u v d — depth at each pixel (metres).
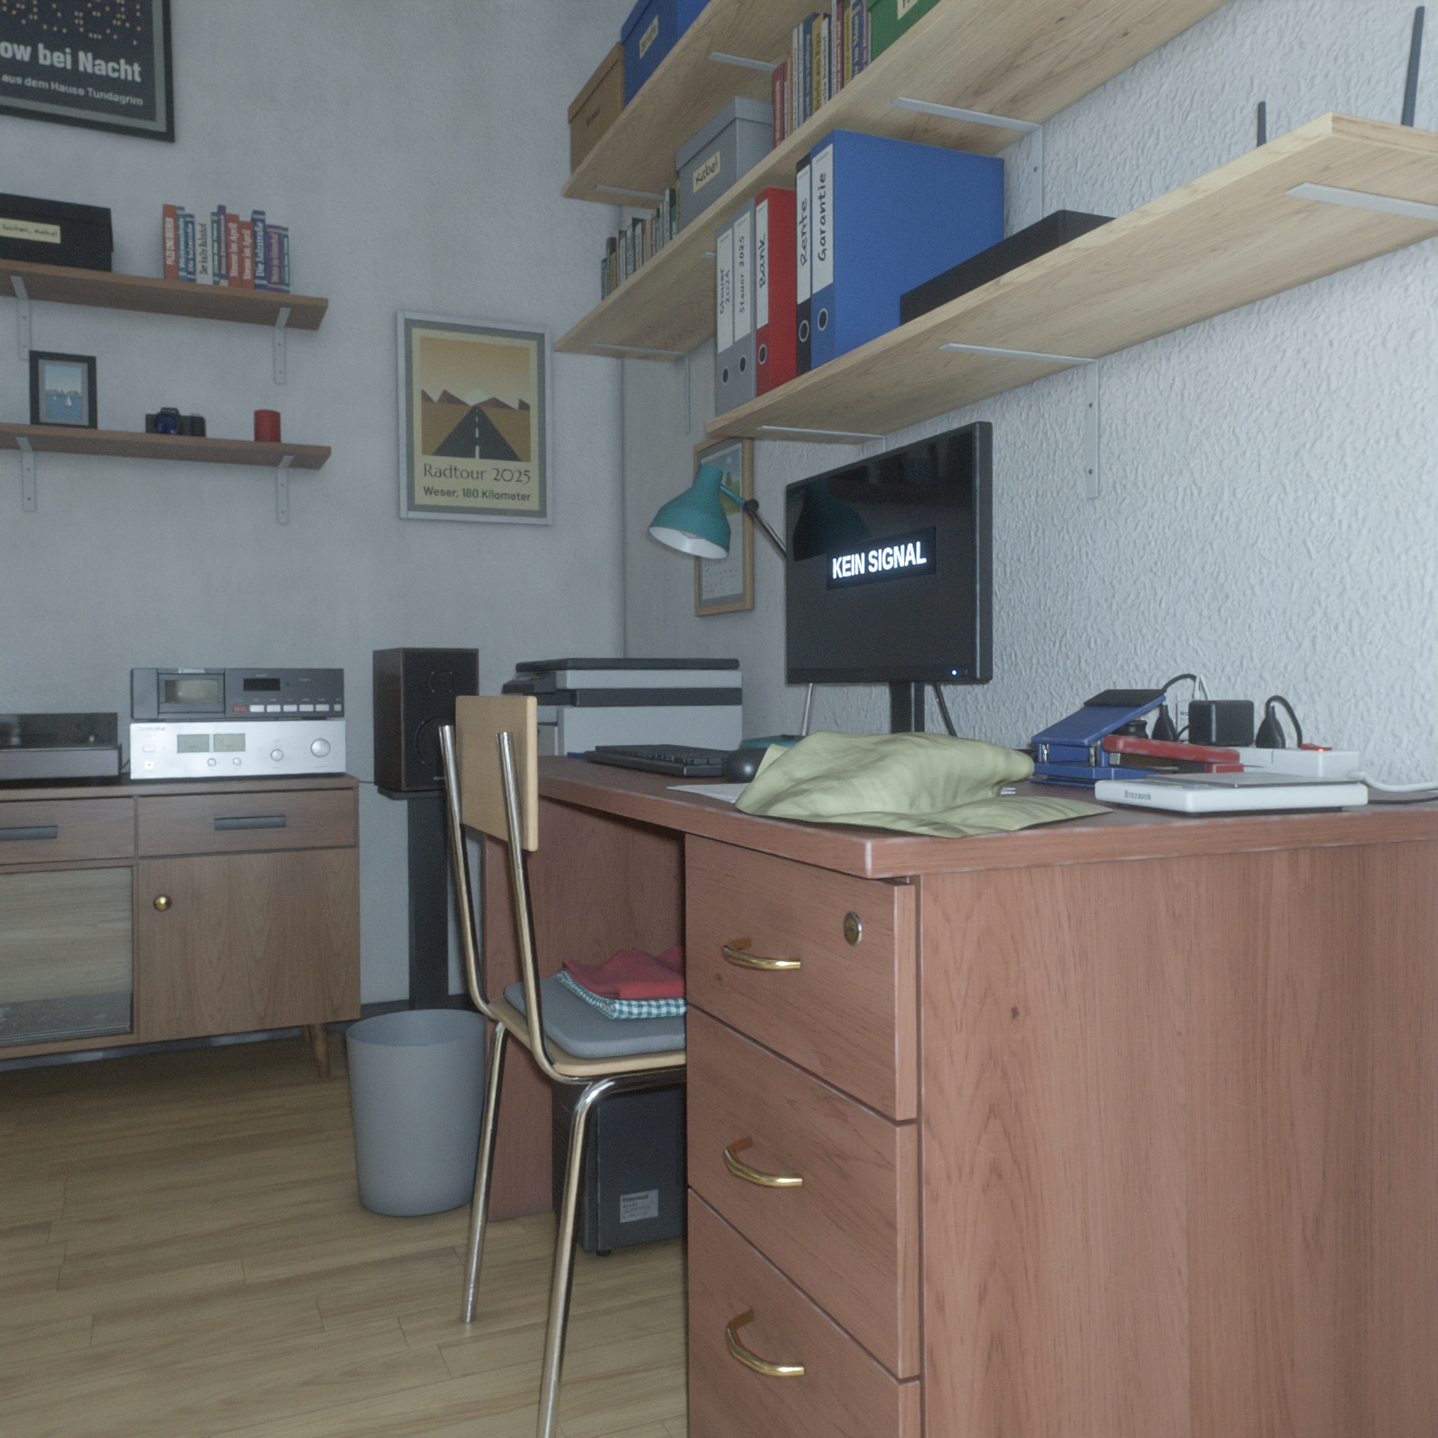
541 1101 2.132
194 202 3.142
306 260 3.243
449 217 3.382
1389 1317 1.133
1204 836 1.035
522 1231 2.064
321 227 3.257
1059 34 1.635
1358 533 1.408
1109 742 1.262
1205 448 1.607
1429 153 1.121
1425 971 1.147
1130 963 1.020
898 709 1.914
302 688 2.899
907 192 1.884
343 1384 1.623
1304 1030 1.092
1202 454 1.611
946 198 1.910
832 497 1.979
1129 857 1.006
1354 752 1.312
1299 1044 1.090
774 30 2.338
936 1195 0.951
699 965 1.277
